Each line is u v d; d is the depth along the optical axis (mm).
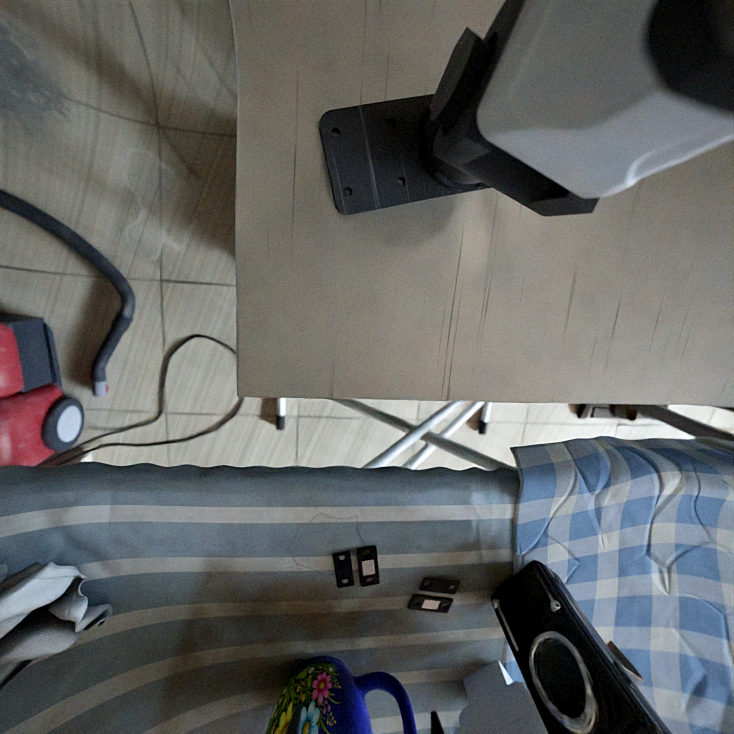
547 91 113
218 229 1081
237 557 335
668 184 321
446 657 407
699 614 432
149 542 319
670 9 85
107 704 351
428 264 309
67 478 298
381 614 377
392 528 351
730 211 335
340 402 1026
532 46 124
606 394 368
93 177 1002
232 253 1104
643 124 104
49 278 1049
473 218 305
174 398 1189
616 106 103
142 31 951
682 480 385
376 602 372
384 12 259
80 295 1070
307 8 253
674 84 91
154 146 1002
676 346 366
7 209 982
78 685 342
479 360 338
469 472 365
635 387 371
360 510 341
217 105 998
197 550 328
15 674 315
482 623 402
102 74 959
